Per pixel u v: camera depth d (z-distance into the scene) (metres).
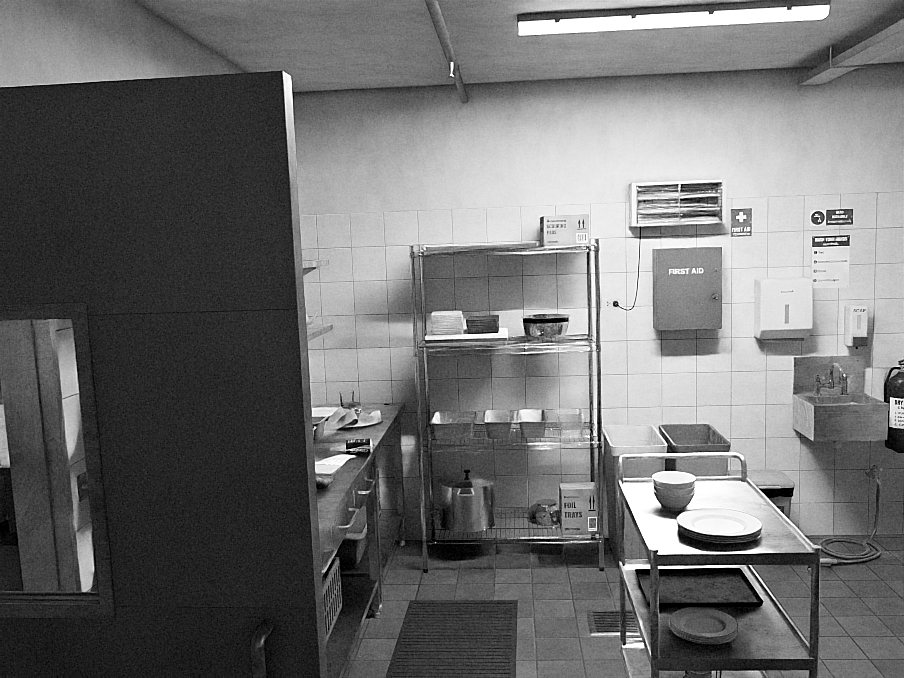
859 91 4.527
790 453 4.809
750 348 4.745
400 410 4.685
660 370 4.794
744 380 4.771
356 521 4.605
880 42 3.538
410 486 4.979
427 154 4.717
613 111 4.622
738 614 2.782
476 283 4.795
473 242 4.766
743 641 2.598
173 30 3.239
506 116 4.662
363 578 3.983
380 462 4.972
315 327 4.409
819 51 4.140
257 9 3.057
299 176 4.779
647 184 4.546
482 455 4.926
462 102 4.647
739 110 4.579
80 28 2.532
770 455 4.818
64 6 2.444
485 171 4.709
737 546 2.515
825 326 4.703
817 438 4.453
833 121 4.556
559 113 4.642
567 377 4.833
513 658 3.558
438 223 4.764
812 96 4.546
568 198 4.700
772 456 4.818
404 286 4.824
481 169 4.709
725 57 4.200
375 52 3.810
